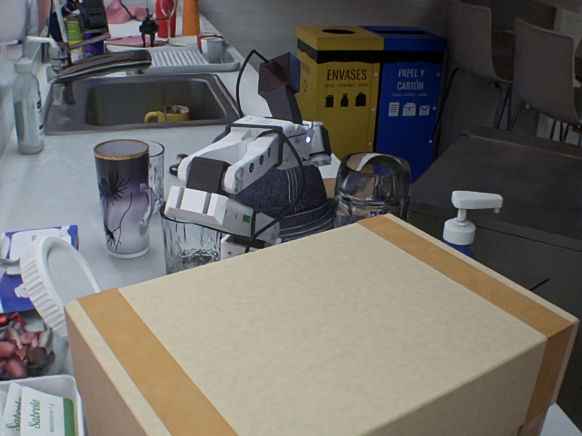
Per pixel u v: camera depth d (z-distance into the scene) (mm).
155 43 2112
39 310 527
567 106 2087
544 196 1504
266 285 382
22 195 1007
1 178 1068
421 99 2856
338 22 3061
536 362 345
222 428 275
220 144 586
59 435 478
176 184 1065
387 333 343
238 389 298
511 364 329
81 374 357
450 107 3334
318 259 412
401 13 3116
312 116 2794
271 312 357
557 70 2074
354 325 348
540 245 1334
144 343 326
